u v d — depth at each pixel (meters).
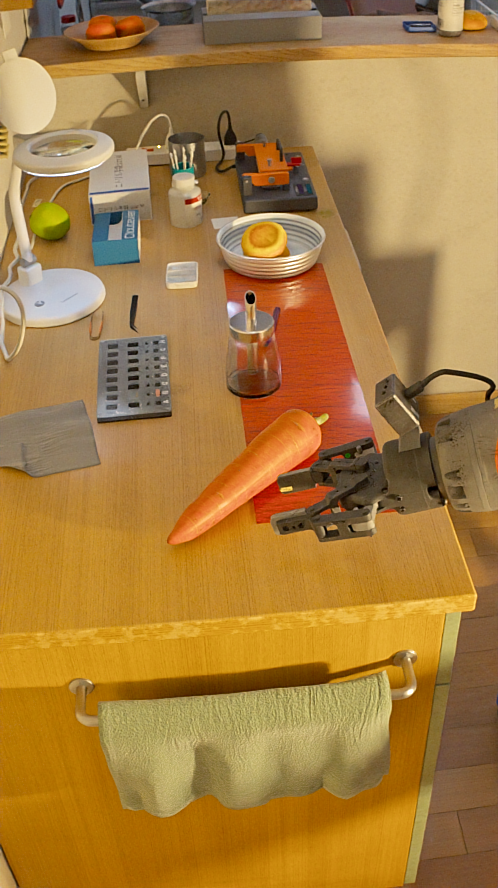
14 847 1.286
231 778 1.084
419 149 2.177
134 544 1.120
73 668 1.068
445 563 1.081
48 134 1.388
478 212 2.284
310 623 1.042
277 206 1.783
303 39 1.959
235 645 1.067
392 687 1.137
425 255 2.343
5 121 1.342
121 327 1.493
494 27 2.034
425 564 1.081
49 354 1.441
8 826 1.253
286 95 2.077
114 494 1.189
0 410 1.334
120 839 1.290
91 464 1.234
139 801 1.117
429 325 2.462
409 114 2.125
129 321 1.506
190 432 1.281
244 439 1.266
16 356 1.440
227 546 1.113
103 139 1.367
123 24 1.949
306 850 1.348
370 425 1.280
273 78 2.051
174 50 1.927
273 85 2.060
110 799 1.228
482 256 2.356
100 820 1.257
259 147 1.878
